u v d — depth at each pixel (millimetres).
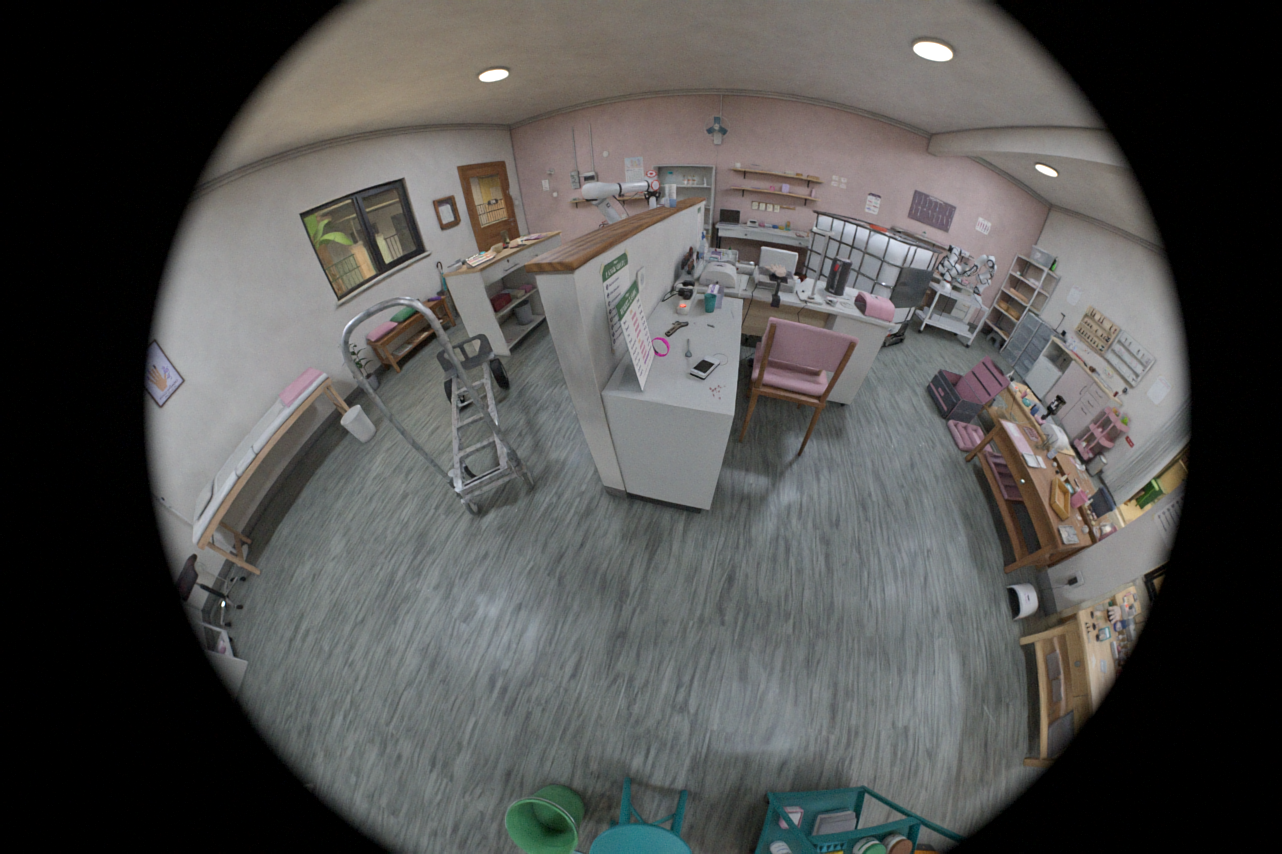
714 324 1212
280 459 1195
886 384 2093
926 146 1880
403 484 1412
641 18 838
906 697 596
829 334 1046
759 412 1869
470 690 689
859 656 795
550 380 2148
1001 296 2683
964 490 1293
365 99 657
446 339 818
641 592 1094
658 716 712
